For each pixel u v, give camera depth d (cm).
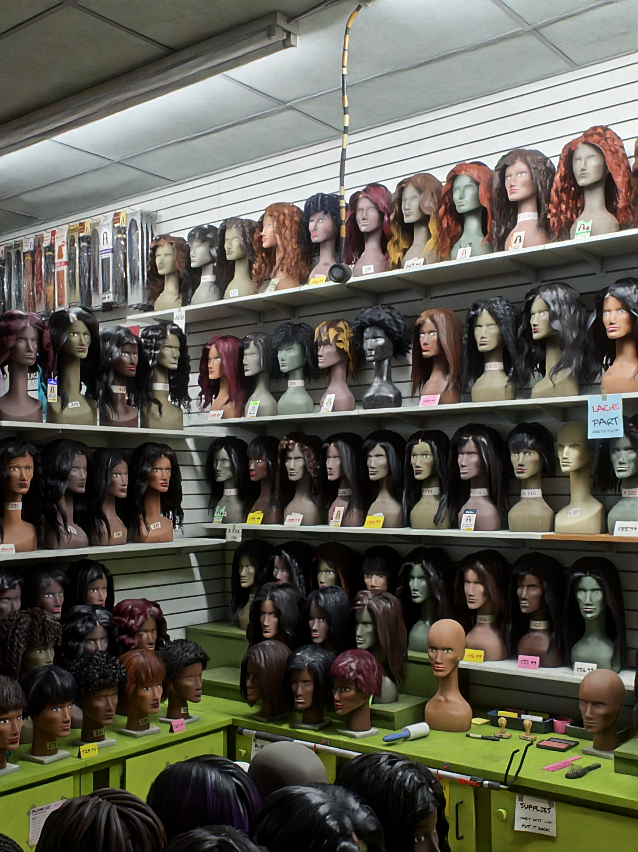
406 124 453.1
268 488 479.4
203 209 537.1
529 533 377.7
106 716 348.9
